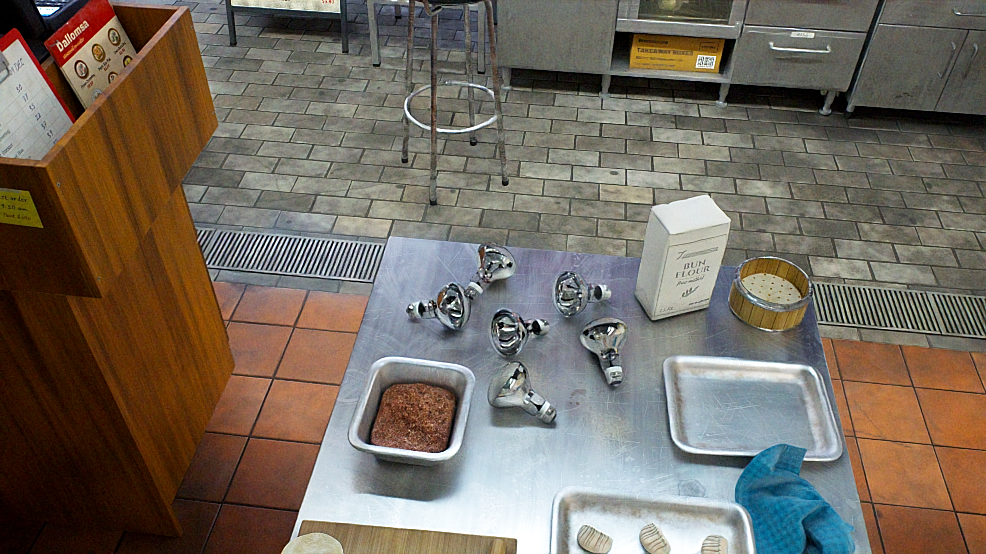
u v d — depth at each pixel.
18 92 1.387
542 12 3.259
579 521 1.124
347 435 1.224
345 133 3.319
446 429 1.188
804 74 3.311
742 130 3.382
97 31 1.590
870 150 3.289
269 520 2.038
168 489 2.042
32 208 1.302
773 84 3.380
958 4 3.040
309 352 2.447
